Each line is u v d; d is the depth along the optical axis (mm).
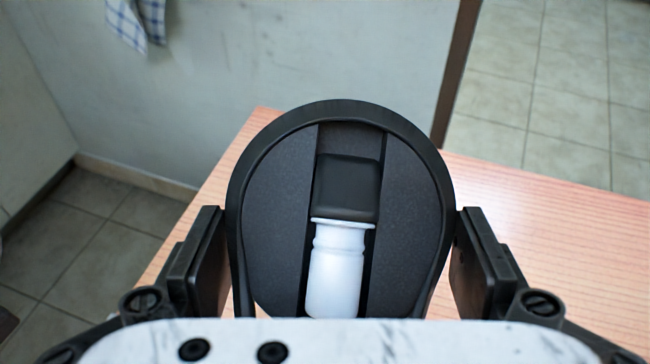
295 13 886
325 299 138
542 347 85
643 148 1742
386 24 835
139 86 1213
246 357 83
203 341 86
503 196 573
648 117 1856
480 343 85
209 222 145
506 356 83
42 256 1408
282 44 950
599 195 576
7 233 1449
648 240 533
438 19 793
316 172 142
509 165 1676
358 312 157
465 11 759
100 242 1443
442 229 148
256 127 646
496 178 591
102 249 1427
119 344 86
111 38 1118
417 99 929
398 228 145
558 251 522
